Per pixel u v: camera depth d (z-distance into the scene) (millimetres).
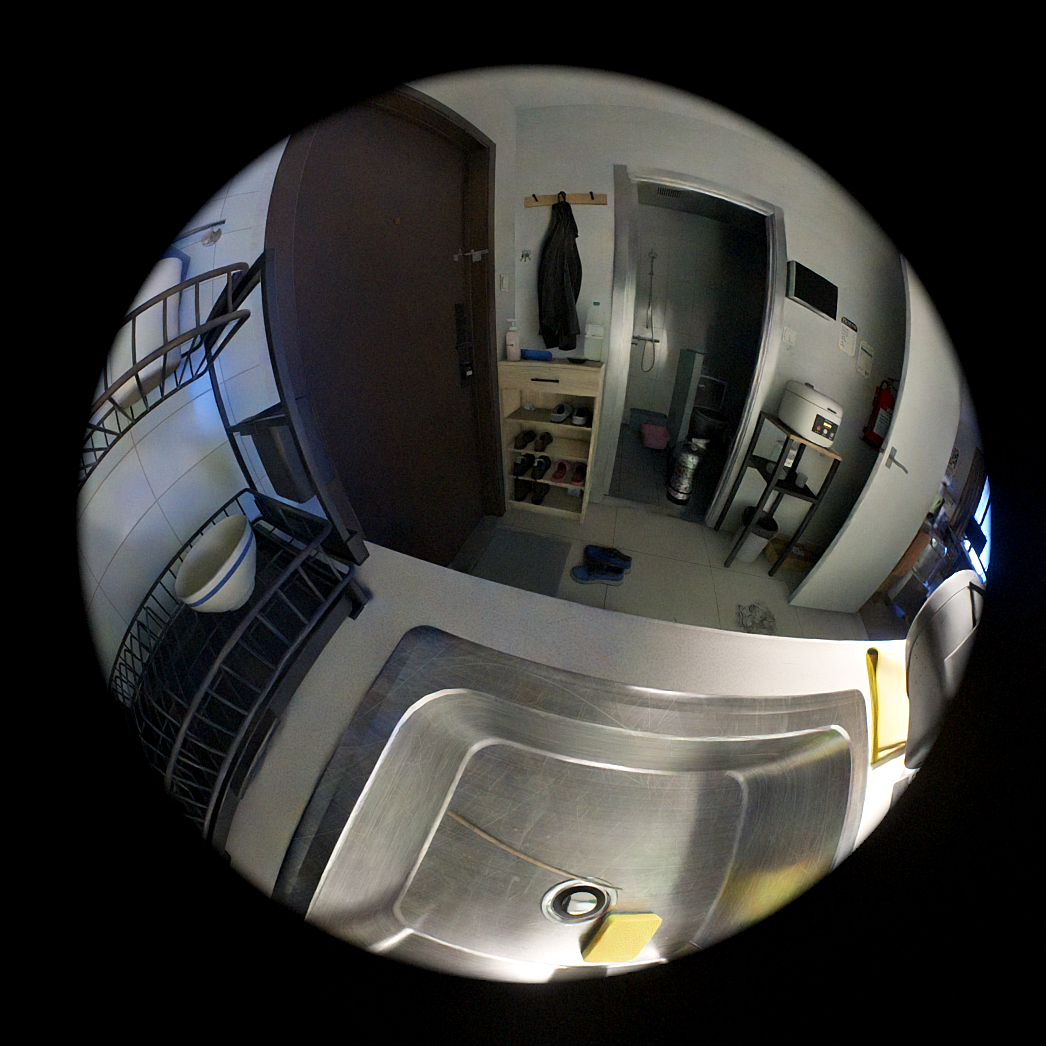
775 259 533
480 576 1322
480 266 814
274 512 253
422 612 228
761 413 1061
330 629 188
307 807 74
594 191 637
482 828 183
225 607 132
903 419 309
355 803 93
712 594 1208
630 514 1716
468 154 390
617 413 1500
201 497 222
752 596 1170
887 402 499
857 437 825
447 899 87
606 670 189
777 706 135
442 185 452
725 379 2324
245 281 61
